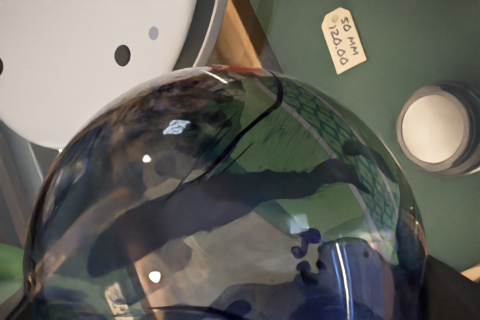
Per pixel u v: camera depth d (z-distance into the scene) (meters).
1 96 0.355
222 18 0.308
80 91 0.325
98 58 0.319
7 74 0.352
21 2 0.346
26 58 0.345
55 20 0.333
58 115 0.333
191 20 0.296
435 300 0.143
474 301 0.129
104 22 0.316
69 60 0.329
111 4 0.314
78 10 0.325
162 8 0.298
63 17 0.330
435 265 0.149
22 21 0.346
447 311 0.136
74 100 0.328
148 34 0.303
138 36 0.306
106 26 0.316
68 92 0.330
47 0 0.336
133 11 0.307
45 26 0.337
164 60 0.300
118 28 0.312
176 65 0.303
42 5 0.338
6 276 0.332
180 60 0.303
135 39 0.307
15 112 0.350
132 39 0.308
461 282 0.138
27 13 0.344
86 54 0.323
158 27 0.300
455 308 0.132
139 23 0.305
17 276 0.333
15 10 0.348
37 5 0.340
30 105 0.344
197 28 0.301
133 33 0.307
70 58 0.328
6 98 0.353
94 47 0.320
